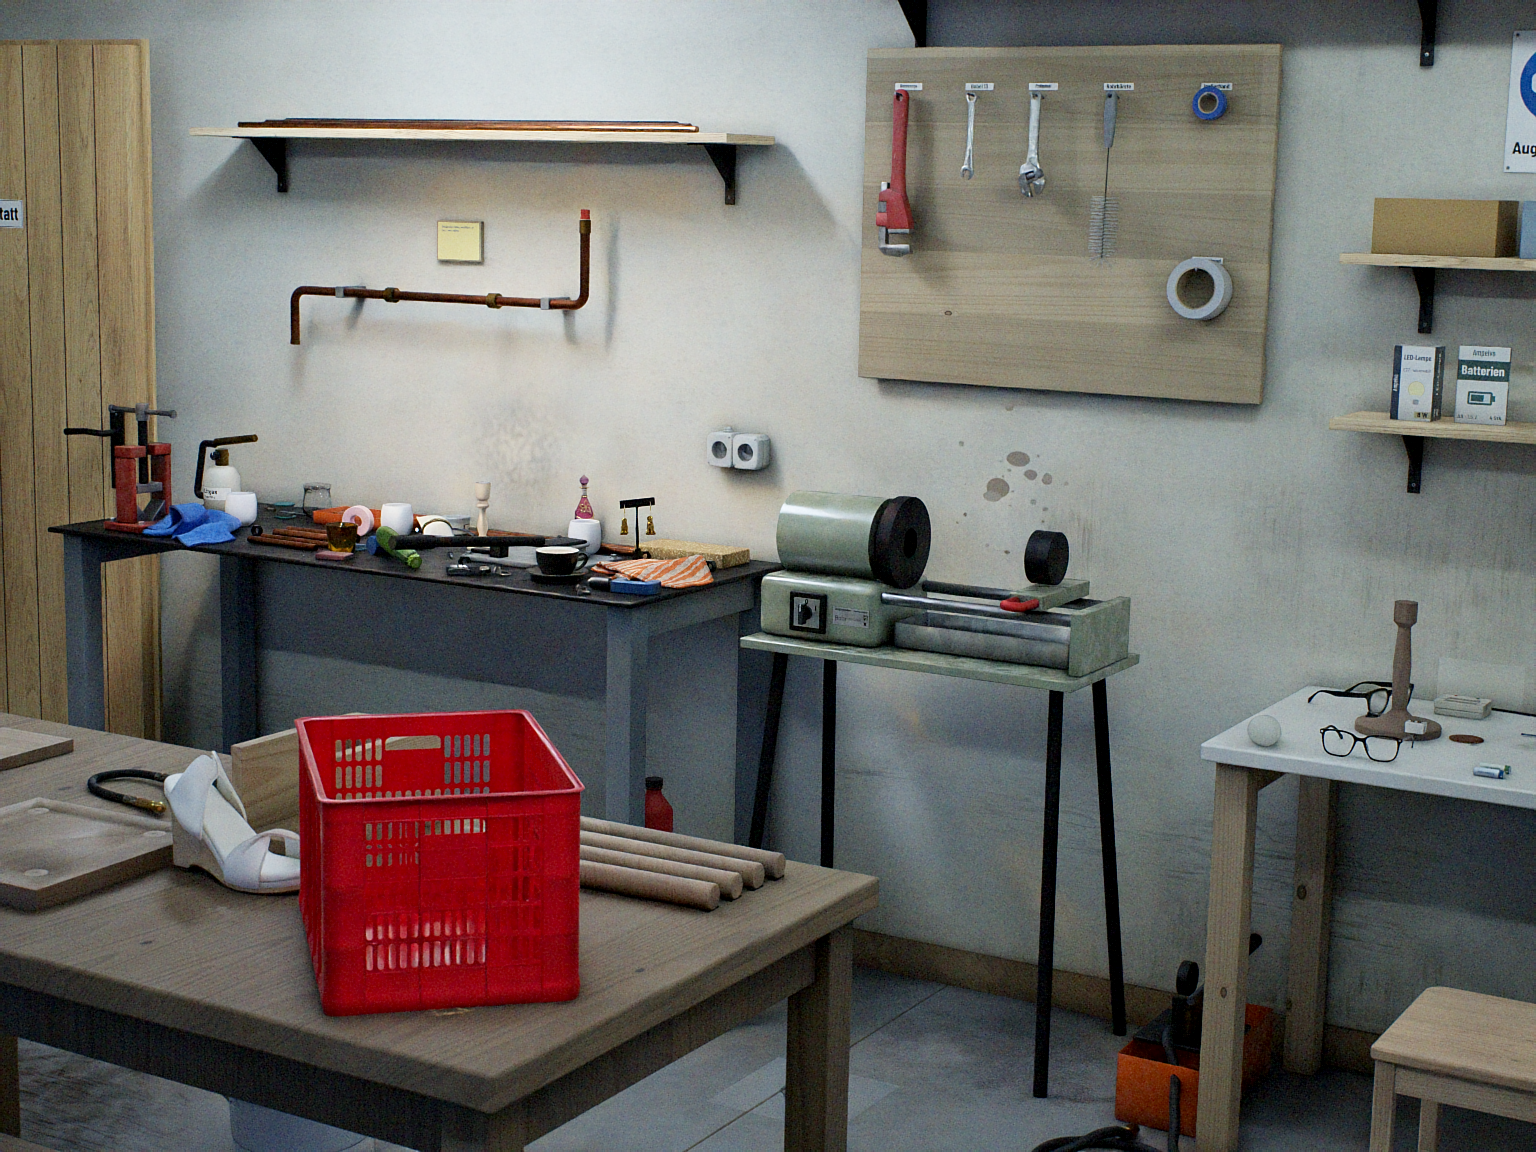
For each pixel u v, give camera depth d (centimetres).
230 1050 249.1
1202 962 479.2
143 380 585.7
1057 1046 473.5
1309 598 457.8
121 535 532.9
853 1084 451.3
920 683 503.9
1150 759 479.2
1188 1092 428.6
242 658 592.4
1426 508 444.0
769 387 513.3
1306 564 457.3
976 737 498.7
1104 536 477.9
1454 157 432.9
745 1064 460.2
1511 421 432.0
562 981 246.6
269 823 304.8
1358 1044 463.4
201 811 282.9
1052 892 445.4
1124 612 457.0
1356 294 445.4
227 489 571.6
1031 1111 440.1
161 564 613.2
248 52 575.6
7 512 607.4
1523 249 410.4
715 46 508.9
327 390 576.9
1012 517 487.8
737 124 508.7
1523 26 423.8
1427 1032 358.0
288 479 587.1
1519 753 406.0
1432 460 442.2
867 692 510.8
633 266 527.0
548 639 552.7
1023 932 499.1
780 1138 425.0
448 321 555.3
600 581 477.3
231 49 578.2
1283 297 452.6
